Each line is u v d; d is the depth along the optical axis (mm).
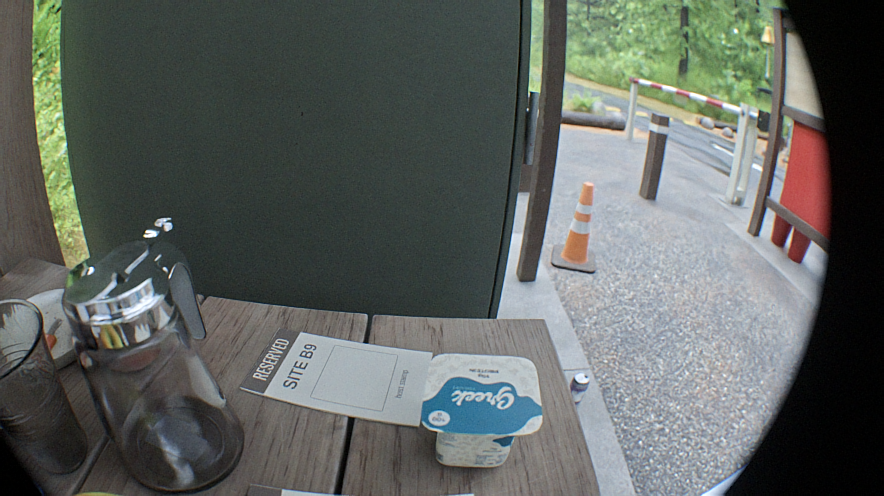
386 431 229
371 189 460
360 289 508
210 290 533
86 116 454
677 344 1390
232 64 420
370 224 475
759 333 1294
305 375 272
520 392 195
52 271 361
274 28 403
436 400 195
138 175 479
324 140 444
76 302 127
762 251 2095
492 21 383
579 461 191
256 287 522
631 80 5473
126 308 142
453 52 399
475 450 188
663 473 806
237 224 490
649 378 1238
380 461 206
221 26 404
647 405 1110
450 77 409
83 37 413
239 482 181
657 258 2145
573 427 219
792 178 1866
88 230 523
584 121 6434
